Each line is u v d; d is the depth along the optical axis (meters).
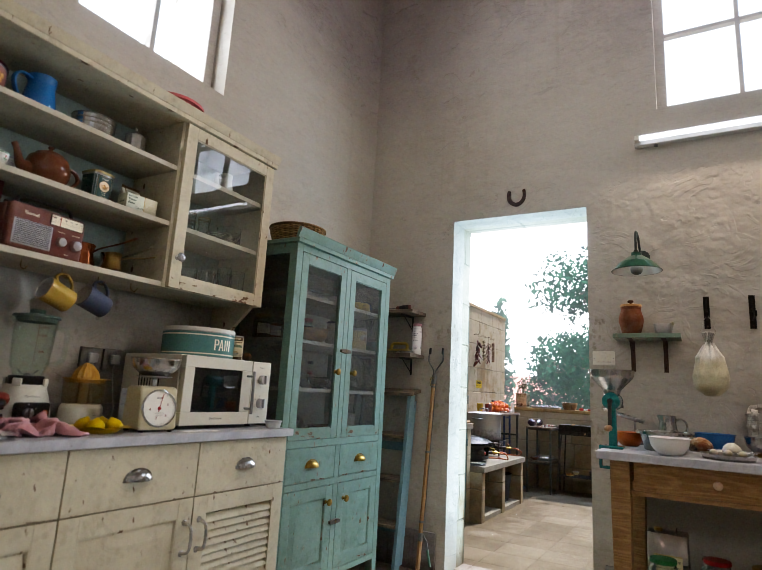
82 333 2.132
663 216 3.087
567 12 3.623
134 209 2.022
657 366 2.954
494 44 3.849
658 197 3.119
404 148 4.053
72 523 1.529
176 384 2.013
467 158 3.776
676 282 2.988
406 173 4.001
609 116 3.349
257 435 2.139
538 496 6.158
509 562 3.622
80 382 1.906
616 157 3.280
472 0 4.015
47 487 1.477
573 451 6.704
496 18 3.883
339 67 3.804
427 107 4.024
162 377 1.881
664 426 2.735
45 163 1.804
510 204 3.547
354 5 4.021
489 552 3.831
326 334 2.798
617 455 2.274
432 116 3.987
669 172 3.117
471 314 6.555
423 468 3.492
